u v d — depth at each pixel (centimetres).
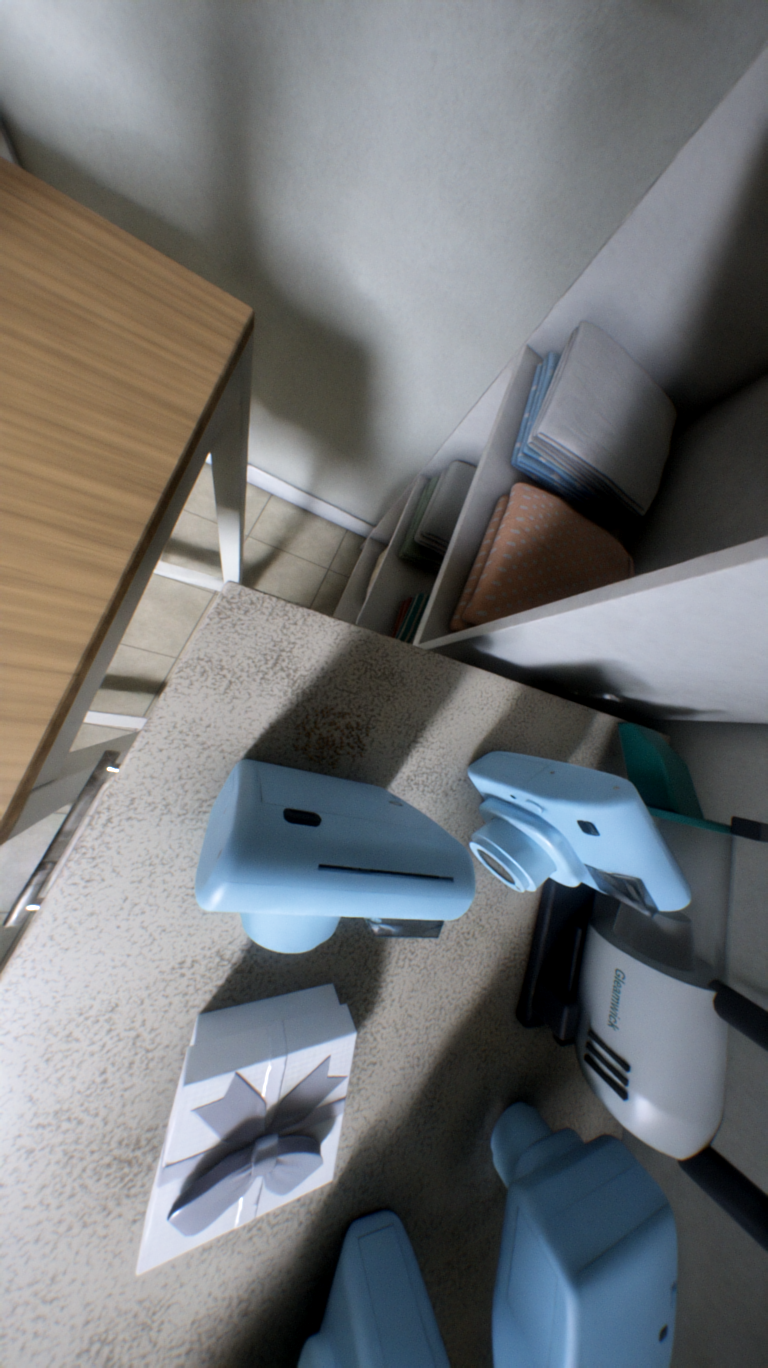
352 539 126.0
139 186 50.7
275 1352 18.3
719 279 43.0
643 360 52.7
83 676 21.6
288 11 35.6
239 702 21.0
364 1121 21.5
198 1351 17.0
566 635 24.0
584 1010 25.3
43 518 20.7
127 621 25.8
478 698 29.2
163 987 17.9
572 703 34.3
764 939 29.8
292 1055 16.7
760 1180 25.2
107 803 17.7
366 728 24.4
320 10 35.2
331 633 24.0
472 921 26.5
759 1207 17.8
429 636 39.7
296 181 46.9
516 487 42.8
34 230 22.1
